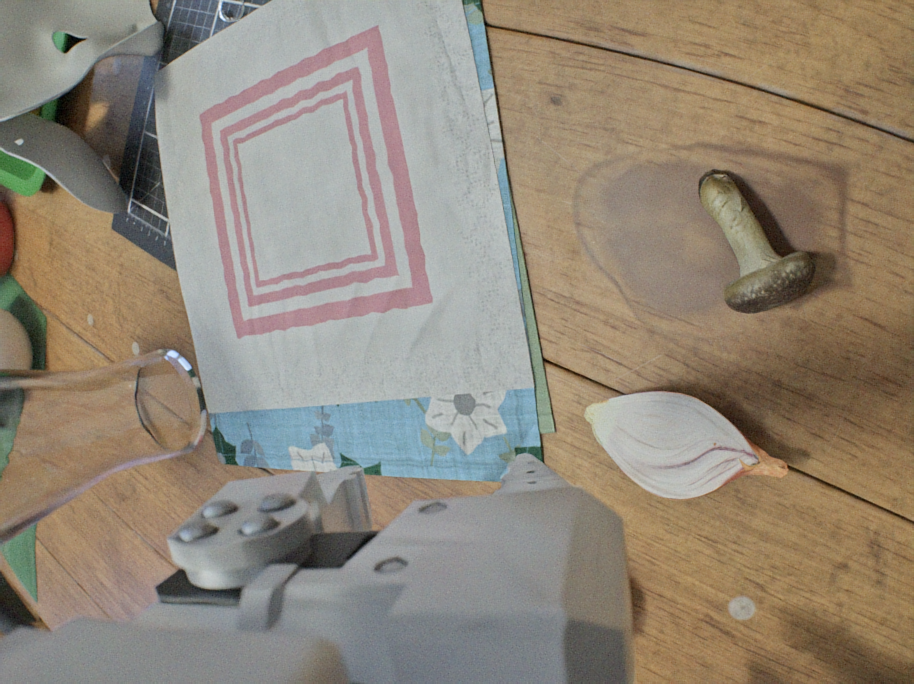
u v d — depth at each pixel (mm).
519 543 80
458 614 65
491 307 307
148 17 399
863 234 222
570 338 293
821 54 218
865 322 227
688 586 280
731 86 239
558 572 70
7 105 348
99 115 453
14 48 367
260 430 402
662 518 283
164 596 87
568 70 272
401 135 315
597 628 63
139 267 448
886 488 230
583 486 300
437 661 64
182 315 429
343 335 353
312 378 369
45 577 649
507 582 70
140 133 424
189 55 386
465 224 306
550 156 283
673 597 285
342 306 349
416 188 317
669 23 246
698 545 276
